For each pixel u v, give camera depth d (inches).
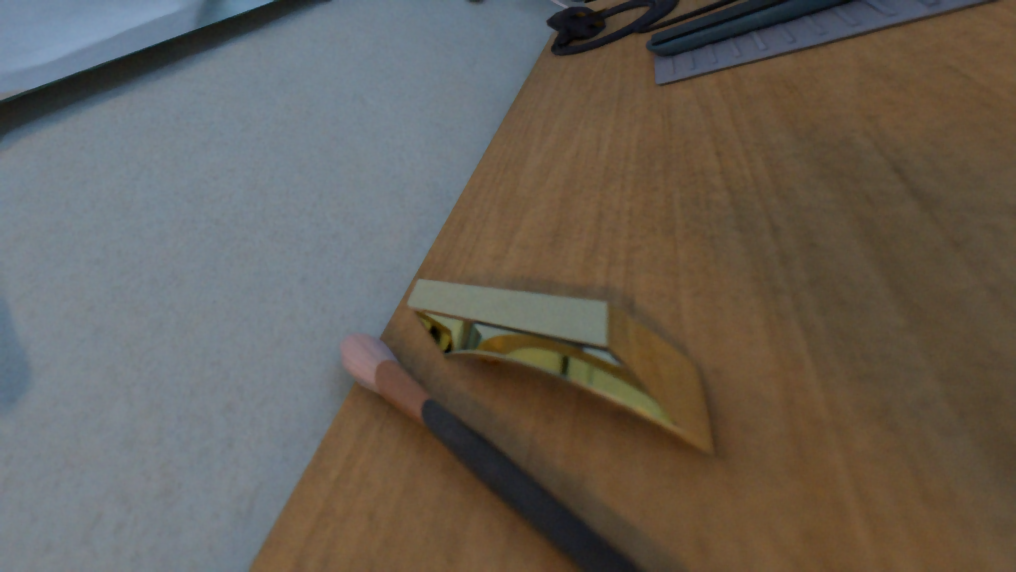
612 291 5.34
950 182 4.11
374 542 4.38
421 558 3.99
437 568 3.84
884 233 4.06
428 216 10.40
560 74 14.33
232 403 6.51
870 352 3.36
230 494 5.74
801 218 4.69
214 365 6.84
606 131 9.02
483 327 5.47
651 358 3.83
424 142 12.54
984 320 3.14
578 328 4.13
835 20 7.44
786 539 2.80
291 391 6.84
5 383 6.01
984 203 3.79
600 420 4.11
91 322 6.85
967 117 4.57
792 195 5.01
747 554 2.84
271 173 10.15
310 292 8.17
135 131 10.06
